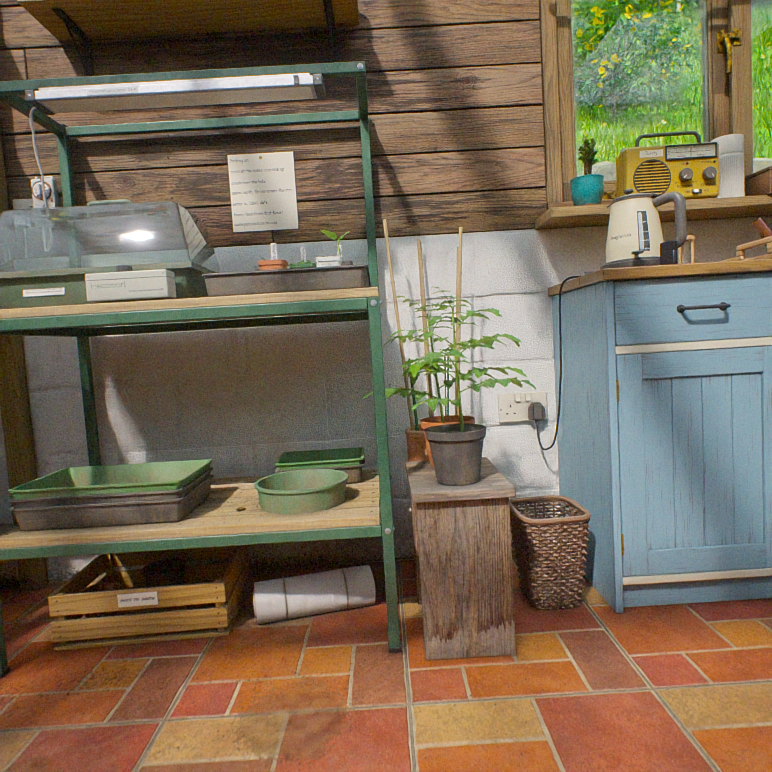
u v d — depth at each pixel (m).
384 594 1.532
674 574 1.350
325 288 1.211
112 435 1.731
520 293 1.717
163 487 1.249
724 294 1.303
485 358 1.729
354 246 1.700
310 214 1.691
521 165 1.689
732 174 1.588
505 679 1.119
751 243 1.436
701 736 0.932
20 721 1.078
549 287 1.689
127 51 1.652
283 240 1.695
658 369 1.313
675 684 1.072
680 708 1.003
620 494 1.337
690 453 1.335
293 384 1.726
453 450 1.179
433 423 1.328
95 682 1.194
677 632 1.254
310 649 1.274
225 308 1.185
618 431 1.326
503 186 1.693
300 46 1.656
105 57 1.652
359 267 1.205
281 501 1.272
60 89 1.320
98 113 1.663
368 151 1.636
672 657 1.160
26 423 1.683
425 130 1.679
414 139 1.680
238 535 1.219
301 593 1.409
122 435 1.731
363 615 1.420
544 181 1.694
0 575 1.755
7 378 1.655
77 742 1.009
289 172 1.679
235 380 1.728
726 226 1.708
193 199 1.684
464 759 0.912
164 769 0.930
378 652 1.245
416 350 1.725
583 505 1.539
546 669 1.144
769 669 1.100
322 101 1.668
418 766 0.905
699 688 1.056
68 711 1.100
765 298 1.304
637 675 1.107
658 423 1.329
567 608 1.391
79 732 1.036
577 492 1.582
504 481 1.210
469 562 1.186
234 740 0.990
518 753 0.919
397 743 0.958
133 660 1.273
